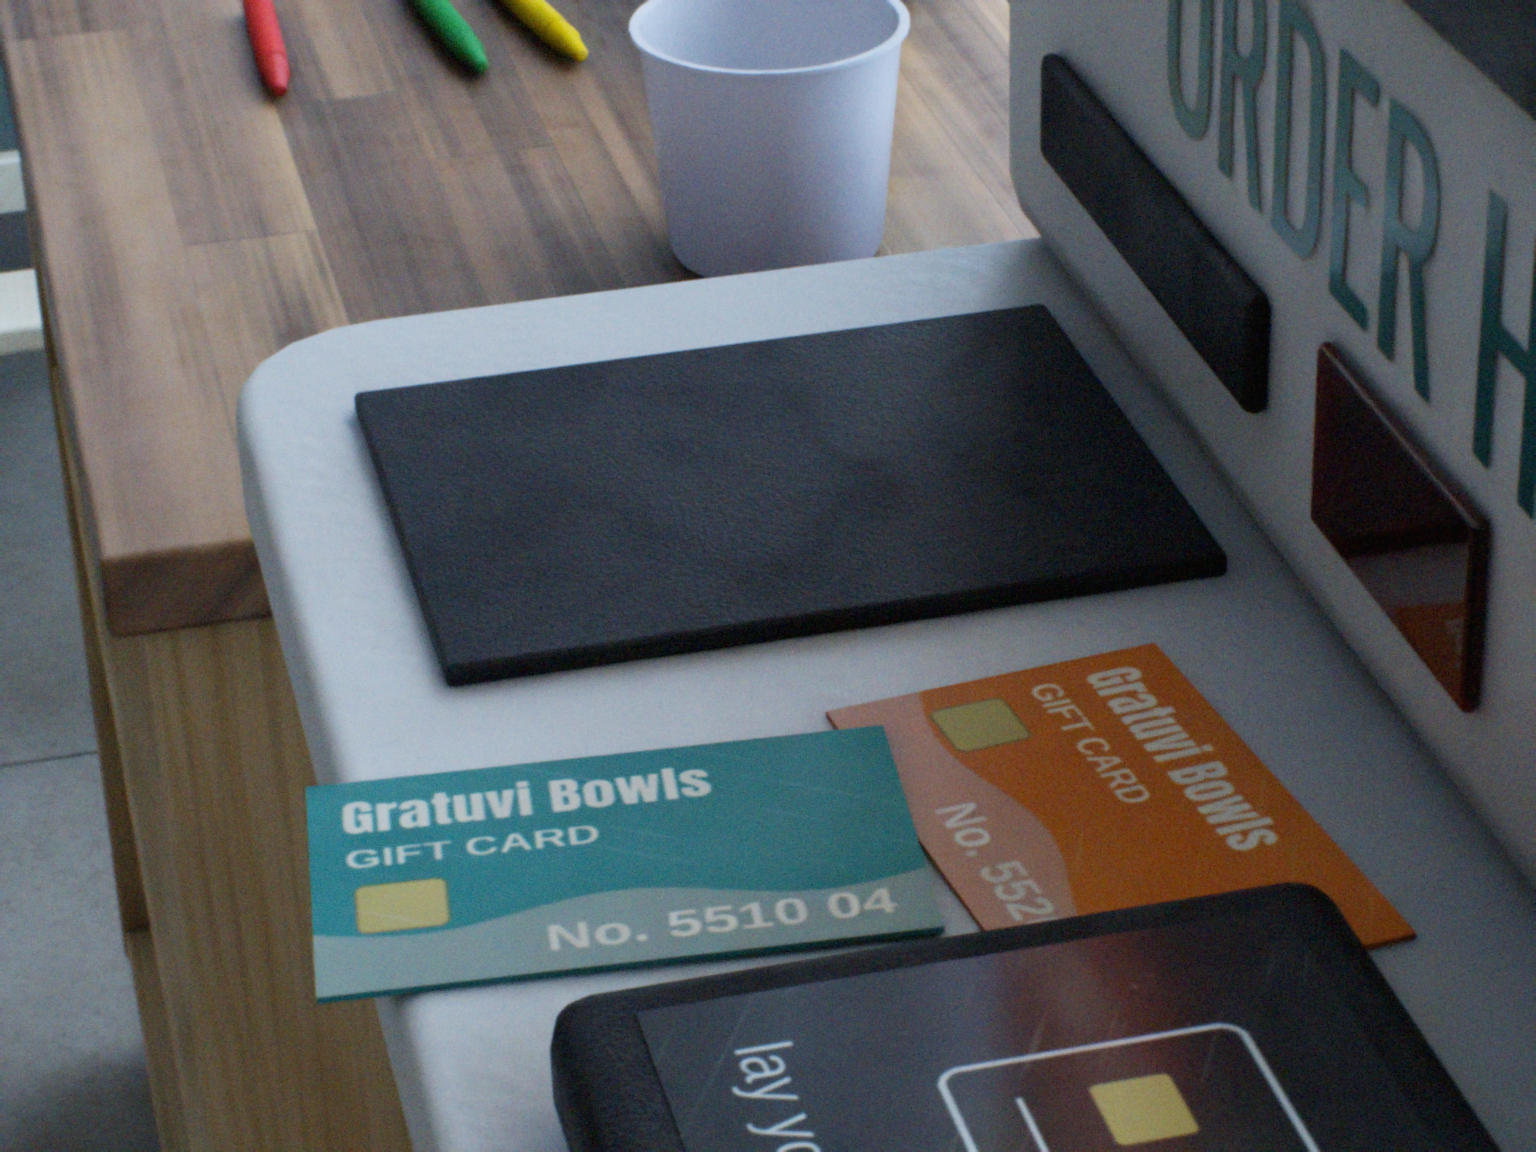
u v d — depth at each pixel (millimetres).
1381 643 566
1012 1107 464
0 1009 2107
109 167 1210
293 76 1274
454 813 561
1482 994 517
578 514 635
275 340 1096
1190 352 636
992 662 597
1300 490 592
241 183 1196
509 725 585
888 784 563
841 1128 461
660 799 562
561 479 646
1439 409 531
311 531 641
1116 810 557
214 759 1028
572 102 1248
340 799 565
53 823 2271
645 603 608
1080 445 652
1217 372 611
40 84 1273
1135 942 494
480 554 624
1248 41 587
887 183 1130
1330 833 553
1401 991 518
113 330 1105
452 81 1266
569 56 1274
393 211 1174
